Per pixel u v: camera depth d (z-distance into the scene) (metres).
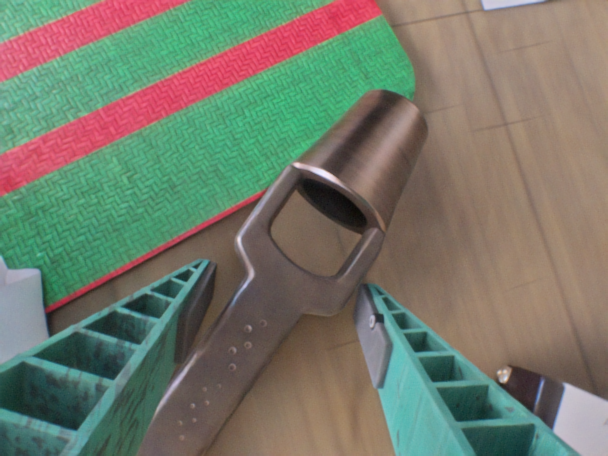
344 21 0.130
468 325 0.126
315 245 0.122
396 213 0.127
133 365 0.057
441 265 0.127
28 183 0.111
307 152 0.103
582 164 0.139
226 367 0.092
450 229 0.129
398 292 0.124
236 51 0.124
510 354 0.127
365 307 0.103
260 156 0.121
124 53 0.119
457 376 0.076
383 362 0.083
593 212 0.137
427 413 0.062
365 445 0.117
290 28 0.127
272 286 0.097
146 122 0.117
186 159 0.118
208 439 0.089
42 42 0.116
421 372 0.069
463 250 0.129
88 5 0.119
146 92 0.118
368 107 0.105
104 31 0.119
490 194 0.133
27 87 0.114
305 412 0.116
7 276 0.105
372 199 0.096
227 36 0.124
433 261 0.127
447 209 0.130
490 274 0.129
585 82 0.144
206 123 0.120
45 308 0.107
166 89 0.119
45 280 0.108
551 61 0.143
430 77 0.135
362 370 0.120
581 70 0.144
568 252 0.134
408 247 0.126
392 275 0.125
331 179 0.095
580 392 0.105
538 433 0.058
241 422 0.113
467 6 0.141
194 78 0.121
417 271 0.126
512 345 0.127
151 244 0.113
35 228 0.109
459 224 0.130
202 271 0.100
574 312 0.132
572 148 0.139
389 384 0.082
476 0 0.142
